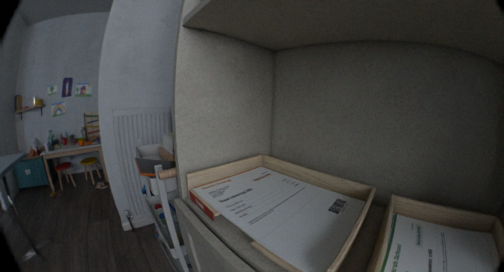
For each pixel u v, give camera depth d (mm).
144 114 975
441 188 211
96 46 1550
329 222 240
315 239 205
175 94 316
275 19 278
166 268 752
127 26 793
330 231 218
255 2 218
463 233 103
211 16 262
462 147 172
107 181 1619
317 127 434
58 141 1251
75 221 779
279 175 427
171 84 1155
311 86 430
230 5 226
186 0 276
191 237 339
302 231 224
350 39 320
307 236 212
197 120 362
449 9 73
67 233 600
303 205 294
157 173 424
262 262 203
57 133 1293
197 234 279
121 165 892
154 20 923
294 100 474
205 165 394
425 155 244
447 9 76
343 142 387
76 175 1520
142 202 1022
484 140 120
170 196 906
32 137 867
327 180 365
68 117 1432
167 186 469
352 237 168
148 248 872
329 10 217
